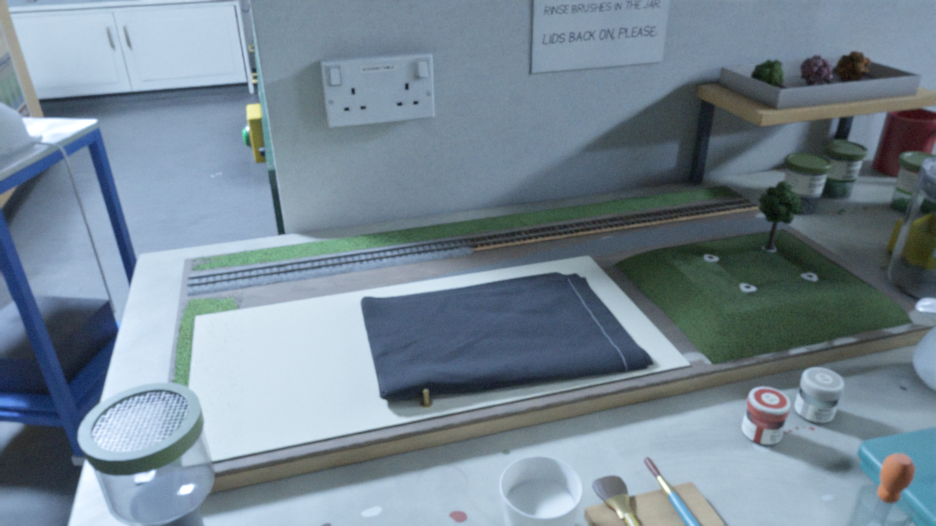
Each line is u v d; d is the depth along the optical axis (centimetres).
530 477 55.2
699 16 103.4
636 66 104.4
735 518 55.5
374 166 100.5
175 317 82.1
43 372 149.0
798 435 63.5
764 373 70.6
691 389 68.7
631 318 75.9
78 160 357.8
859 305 73.8
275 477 59.4
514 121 103.2
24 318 142.1
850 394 68.3
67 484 165.7
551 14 96.9
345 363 69.6
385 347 70.0
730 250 82.8
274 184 110.3
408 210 105.3
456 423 62.2
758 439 62.1
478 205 108.2
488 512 56.4
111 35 425.8
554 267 85.9
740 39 107.1
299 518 56.1
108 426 39.4
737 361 69.3
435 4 92.1
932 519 52.2
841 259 87.1
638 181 114.3
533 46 98.3
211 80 453.7
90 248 271.9
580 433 64.1
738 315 71.0
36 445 177.3
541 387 65.9
